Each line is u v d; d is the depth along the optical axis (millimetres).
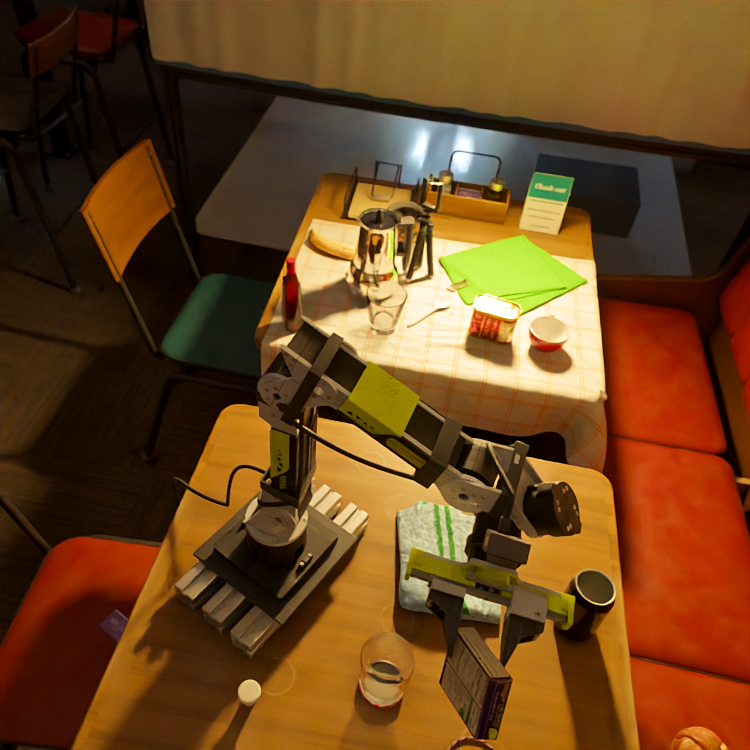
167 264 2921
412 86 2086
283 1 2008
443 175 1886
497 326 1543
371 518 1242
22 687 1290
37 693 1283
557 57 1952
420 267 1752
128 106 3835
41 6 4659
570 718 1034
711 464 1762
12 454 2212
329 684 1043
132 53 4292
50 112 2453
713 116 1978
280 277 1704
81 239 2997
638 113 2013
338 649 1079
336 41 2052
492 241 1863
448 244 1840
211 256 2979
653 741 1297
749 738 1318
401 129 3375
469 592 807
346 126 3362
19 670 1309
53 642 1341
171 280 2851
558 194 1845
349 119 3412
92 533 2037
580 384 1508
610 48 1916
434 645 1093
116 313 2692
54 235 2580
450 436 824
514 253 1804
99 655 1324
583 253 1848
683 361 2010
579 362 1556
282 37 2075
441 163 3177
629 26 1866
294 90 2194
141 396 2408
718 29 1831
